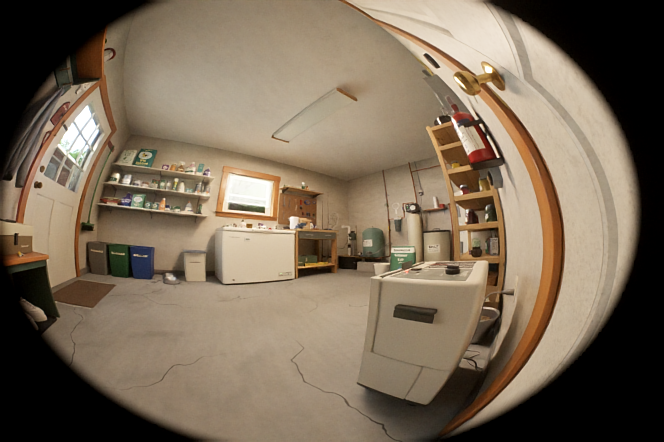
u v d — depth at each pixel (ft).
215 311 3.308
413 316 0.926
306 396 0.886
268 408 0.610
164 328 1.912
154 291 3.676
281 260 7.518
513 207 1.539
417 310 0.924
